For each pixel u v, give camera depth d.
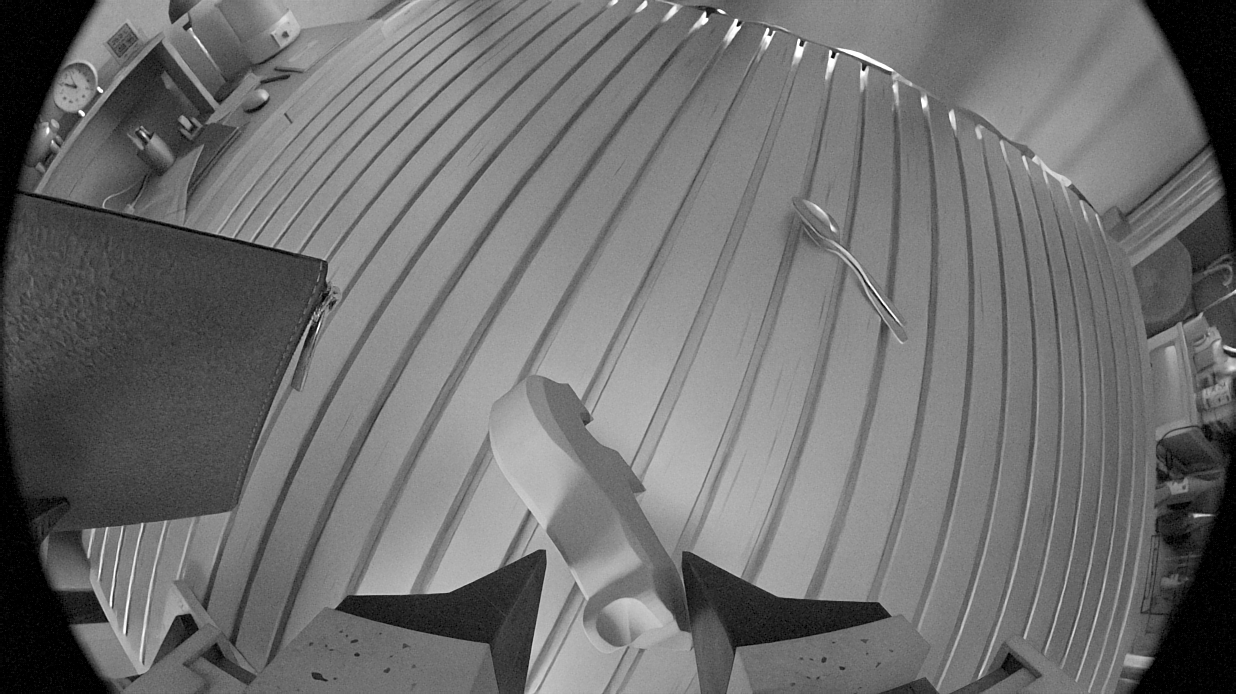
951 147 0.352
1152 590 0.376
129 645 0.145
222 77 0.654
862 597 0.200
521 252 0.296
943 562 0.203
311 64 0.645
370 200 0.327
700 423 0.247
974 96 0.367
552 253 0.295
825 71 0.395
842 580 0.206
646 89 0.382
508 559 0.228
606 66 0.389
